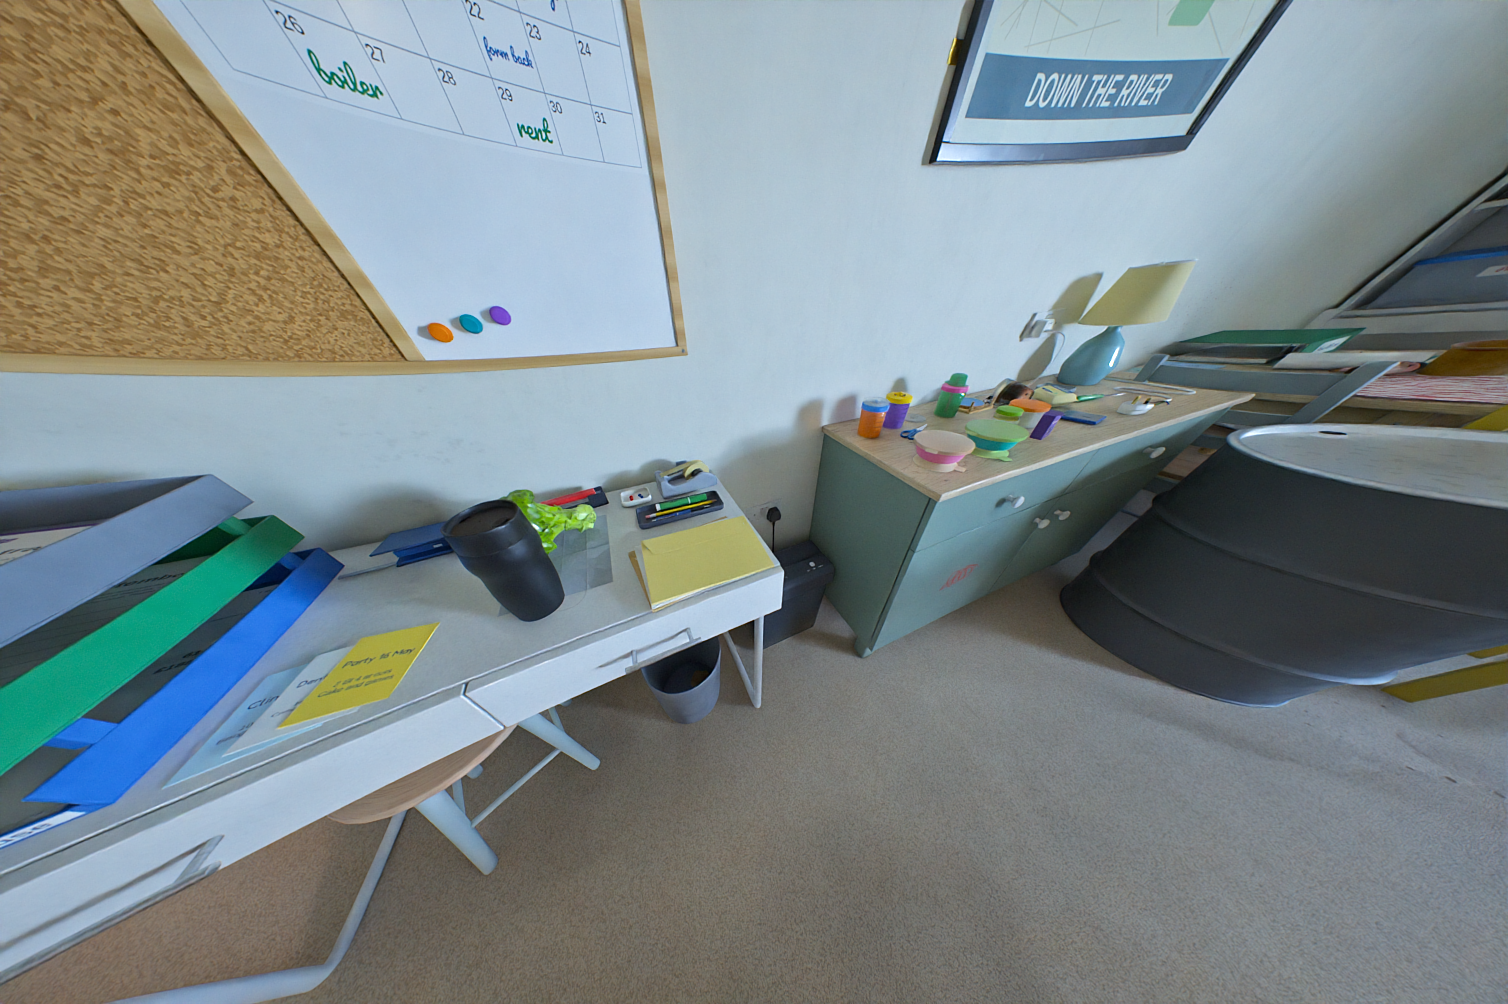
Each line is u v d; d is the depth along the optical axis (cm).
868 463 88.9
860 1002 70.0
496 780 95.7
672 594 54.2
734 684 113.6
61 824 38.7
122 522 43.8
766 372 84.4
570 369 66.1
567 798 91.7
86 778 38.4
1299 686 104.8
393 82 44.4
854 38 59.7
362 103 44.3
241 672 47.9
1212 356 160.5
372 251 49.3
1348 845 92.5
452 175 48.5
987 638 127.5
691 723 104.3
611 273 59.8
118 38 40.2
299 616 54.8
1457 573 81.5
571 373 66.6
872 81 63.4
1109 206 103.2
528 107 48.2
